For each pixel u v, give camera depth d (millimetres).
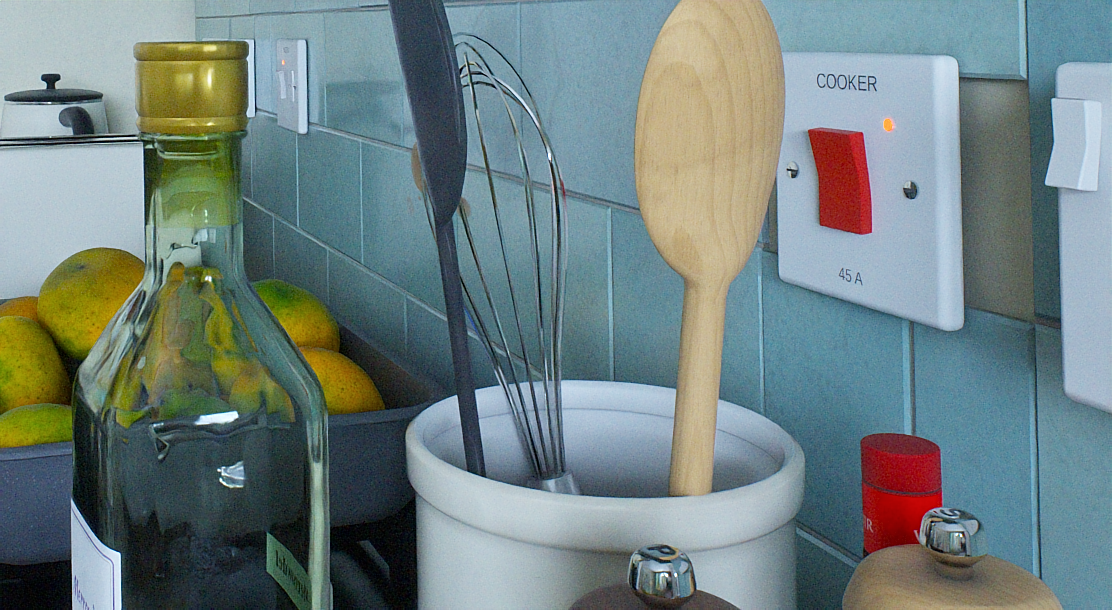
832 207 438
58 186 1121
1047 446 368
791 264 467
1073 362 320
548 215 684
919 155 403
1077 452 358
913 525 343
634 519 354
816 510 469
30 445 626
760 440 425
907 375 424
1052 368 366
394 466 662
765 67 345
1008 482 382
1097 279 313
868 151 426
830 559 462
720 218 346
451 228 384
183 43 335
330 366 709
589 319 640
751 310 507
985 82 395
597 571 358
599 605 282
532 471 456
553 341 467
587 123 639
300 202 1195
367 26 989
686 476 358
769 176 353
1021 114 382
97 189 1128
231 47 339
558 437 453
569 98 658
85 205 1124
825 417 464
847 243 437
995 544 388
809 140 456
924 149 401
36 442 627
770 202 502
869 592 293
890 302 417
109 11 1708
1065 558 363
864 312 443
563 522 358
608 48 617
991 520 389
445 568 389
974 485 395
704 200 344
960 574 292
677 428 360
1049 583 368
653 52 341
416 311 888
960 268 395
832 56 445
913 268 406
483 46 767
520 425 455
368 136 990
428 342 865
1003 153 388
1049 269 367
